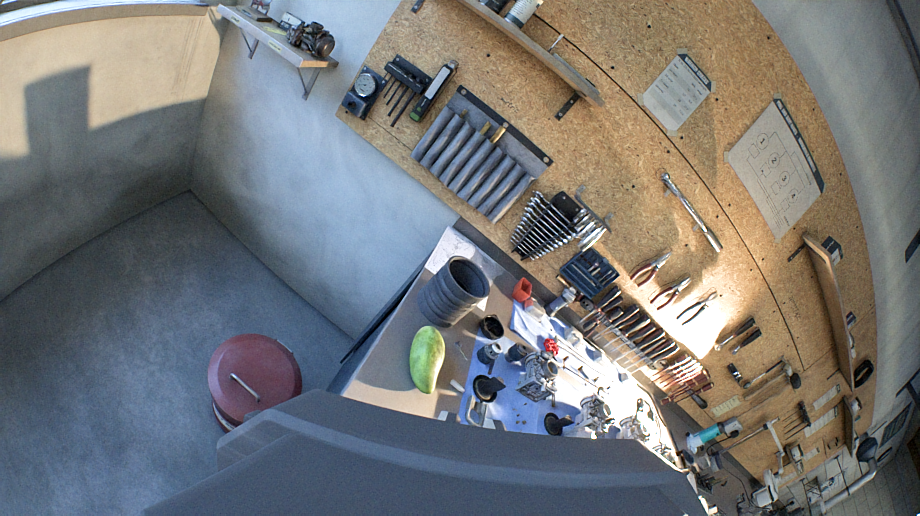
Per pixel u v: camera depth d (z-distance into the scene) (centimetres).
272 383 81.1
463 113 90.2
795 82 52.3
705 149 74.0
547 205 96.9
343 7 87.7
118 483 51.9
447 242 102.8
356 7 86.9
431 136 94.6
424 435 6.2
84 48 46.5
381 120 100.0
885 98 32.9
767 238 76.5
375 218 122.5
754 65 56.8
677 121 73.7
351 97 94.8
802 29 44.5
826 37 40.3
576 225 91.2
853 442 72.4
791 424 102.6
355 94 95.6
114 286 93.0
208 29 91.9
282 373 85.3
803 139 58.2
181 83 99.4
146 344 91.5
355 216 124.8
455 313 72.8
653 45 66.6
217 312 122.7
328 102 105.6
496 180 95.6
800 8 41.2
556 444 6.4
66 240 77.8
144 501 54.7
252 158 127.1
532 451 6.0
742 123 66.1
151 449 69.2
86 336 72.9
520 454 5.8
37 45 28.2
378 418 6.7
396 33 85.3
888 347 60.9
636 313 101.7
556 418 75.9
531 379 72.2
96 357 72.3
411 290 78.8
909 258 43.3
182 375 95.3
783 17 46.4
